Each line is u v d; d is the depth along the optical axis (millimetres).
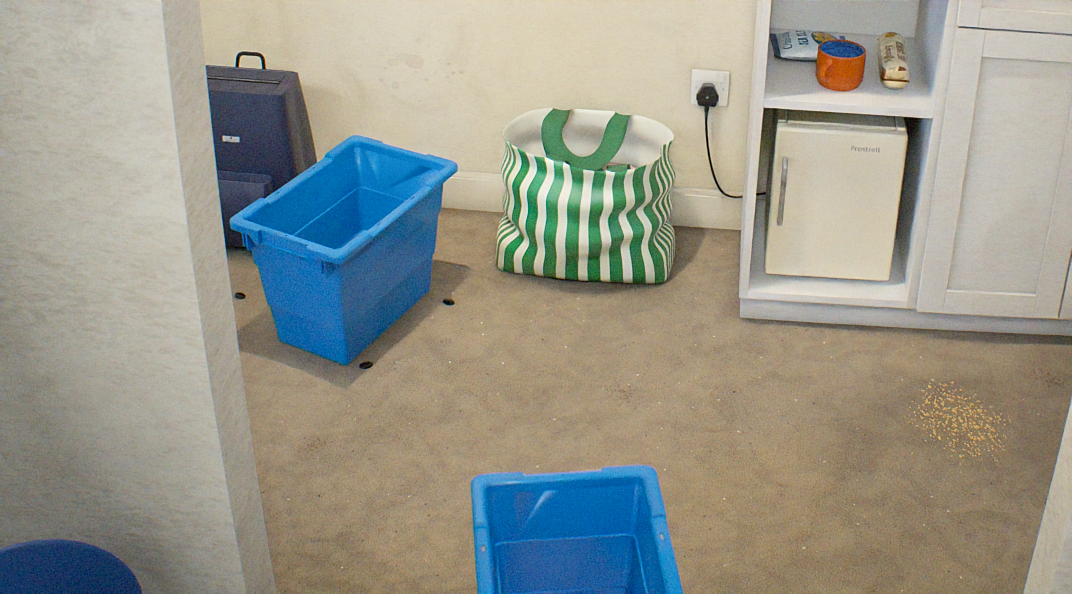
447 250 3093
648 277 2984
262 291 2886
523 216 2918
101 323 1532
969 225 2742
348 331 2631
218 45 3152
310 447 2426
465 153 3226
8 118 1430
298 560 2155
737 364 2750
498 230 3036
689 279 3037
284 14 3111
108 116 1420
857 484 2420
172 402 1572
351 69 3156
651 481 1962
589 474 1969
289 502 2284
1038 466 2477
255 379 2599
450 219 3221
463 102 3174
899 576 2203
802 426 2572
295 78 3003
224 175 2962
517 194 2917
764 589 2166
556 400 2610
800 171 2782
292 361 2664
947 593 2167
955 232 2750
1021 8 2553
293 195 2729
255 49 3150
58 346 1551
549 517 1973
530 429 2523
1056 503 1633
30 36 1388
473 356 2725
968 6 2549
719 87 3114
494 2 3071
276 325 2698
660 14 3060
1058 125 2644
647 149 3137
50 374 1570
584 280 2989
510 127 3035
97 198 1463
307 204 2777
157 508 1645
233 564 1675
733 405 2624
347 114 3204
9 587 1601
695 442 2514
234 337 1638
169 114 1415
